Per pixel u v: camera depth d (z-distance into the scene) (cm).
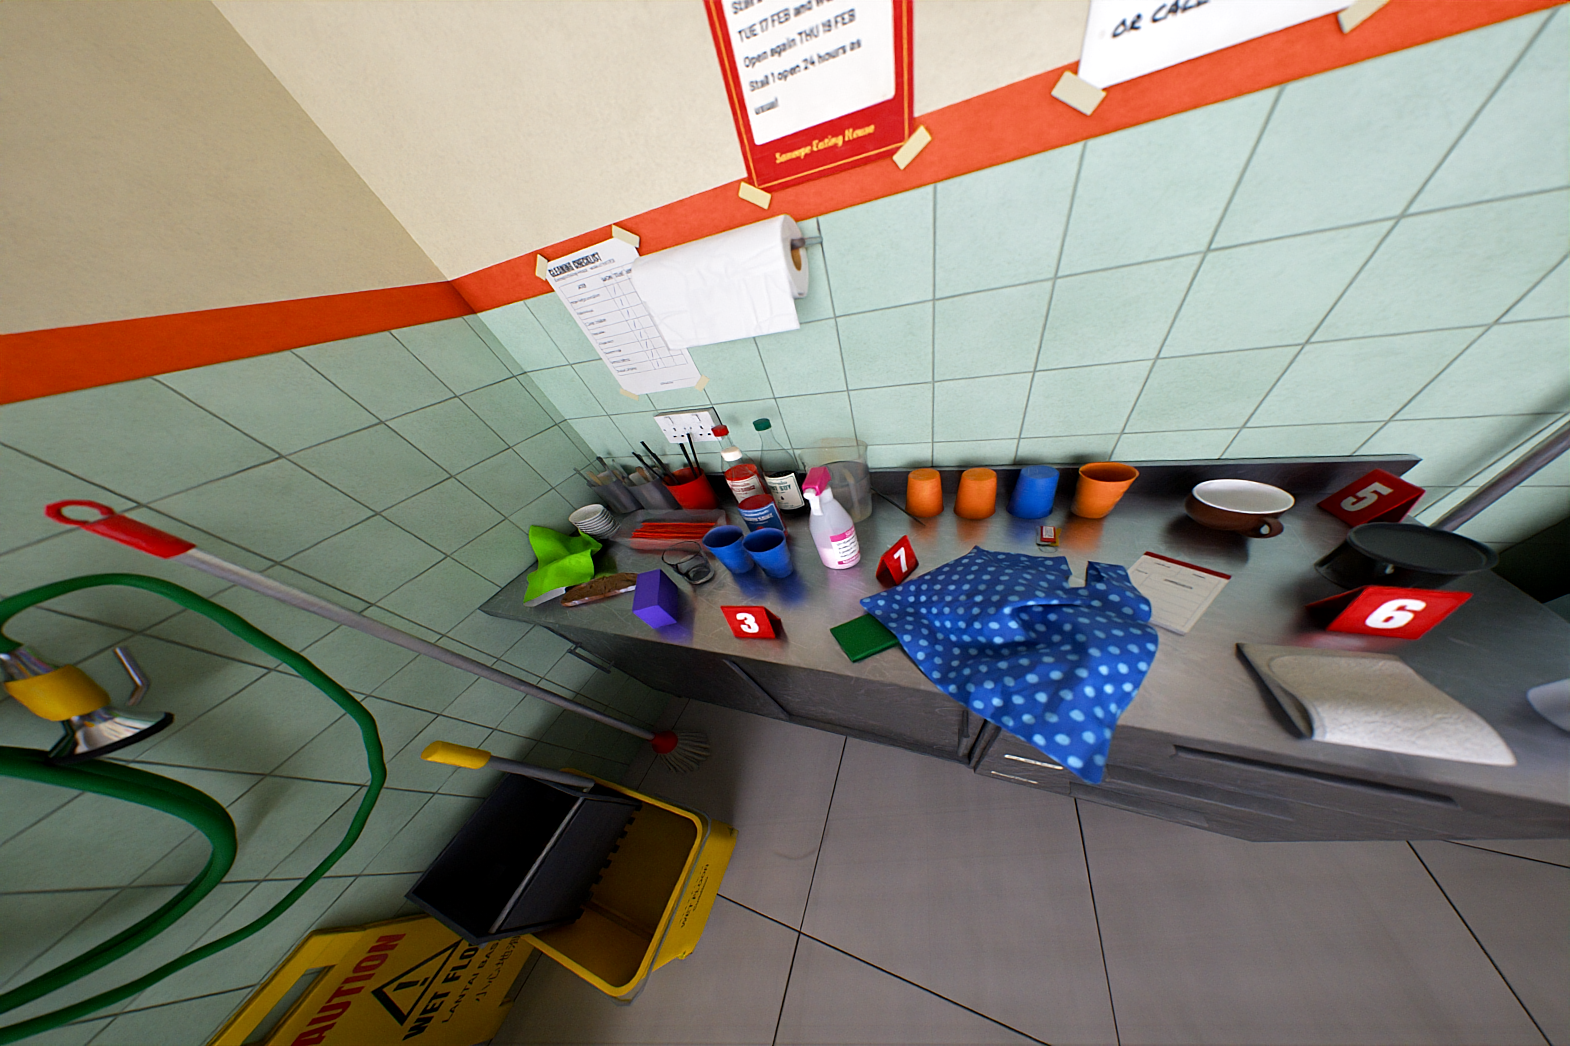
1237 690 41.7
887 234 51.3
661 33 42.5
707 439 87.9
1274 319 48.1
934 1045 72.3
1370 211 39.5
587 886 82.7
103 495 45.7
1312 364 50.7
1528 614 42.1
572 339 78.5
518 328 79.8
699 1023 80.0
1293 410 55.5
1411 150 36.0
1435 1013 65.1
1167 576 54.3
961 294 54.8
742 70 43.0
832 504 59.6
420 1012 73.5
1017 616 48.5
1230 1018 68.5
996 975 77.5
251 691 56.4
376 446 67.0
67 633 44.3
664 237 59.1
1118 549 61.0
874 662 53.3
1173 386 57.0
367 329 65.4
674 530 86.0
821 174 48.3
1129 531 63.7
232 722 55.0
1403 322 45.3
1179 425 61.2
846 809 105.5
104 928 47.4
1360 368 49.7
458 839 76.2
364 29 48.7
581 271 66.3
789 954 85.5
